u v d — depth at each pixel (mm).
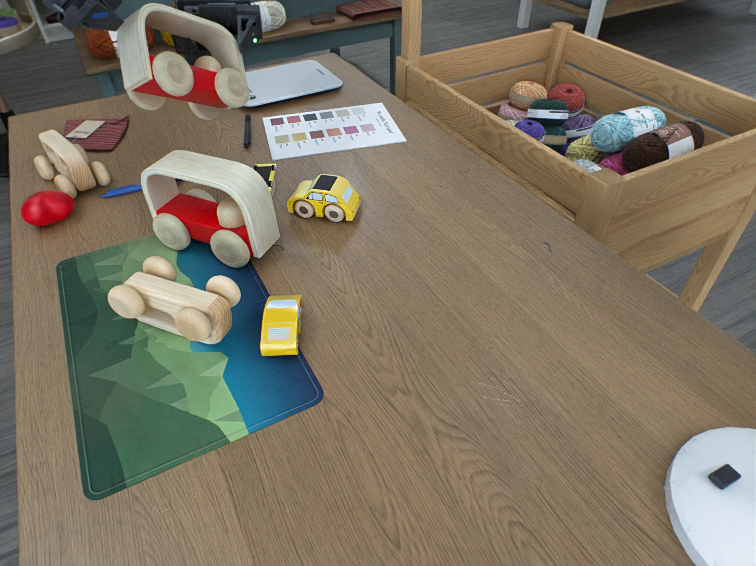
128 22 663
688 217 1076
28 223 748
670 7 4087
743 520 414
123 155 922
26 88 3127
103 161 908
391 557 421
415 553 423
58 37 3767
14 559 1151
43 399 541
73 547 432
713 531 411
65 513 453
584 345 581
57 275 684
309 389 543
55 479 476
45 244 736
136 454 492
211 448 495
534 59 1510
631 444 491
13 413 1432
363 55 3431
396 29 2619
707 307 1679
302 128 982
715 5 4104
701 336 588
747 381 541
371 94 1096
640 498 453
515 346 582
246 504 456
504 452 487
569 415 515
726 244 1241
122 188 821
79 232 756
